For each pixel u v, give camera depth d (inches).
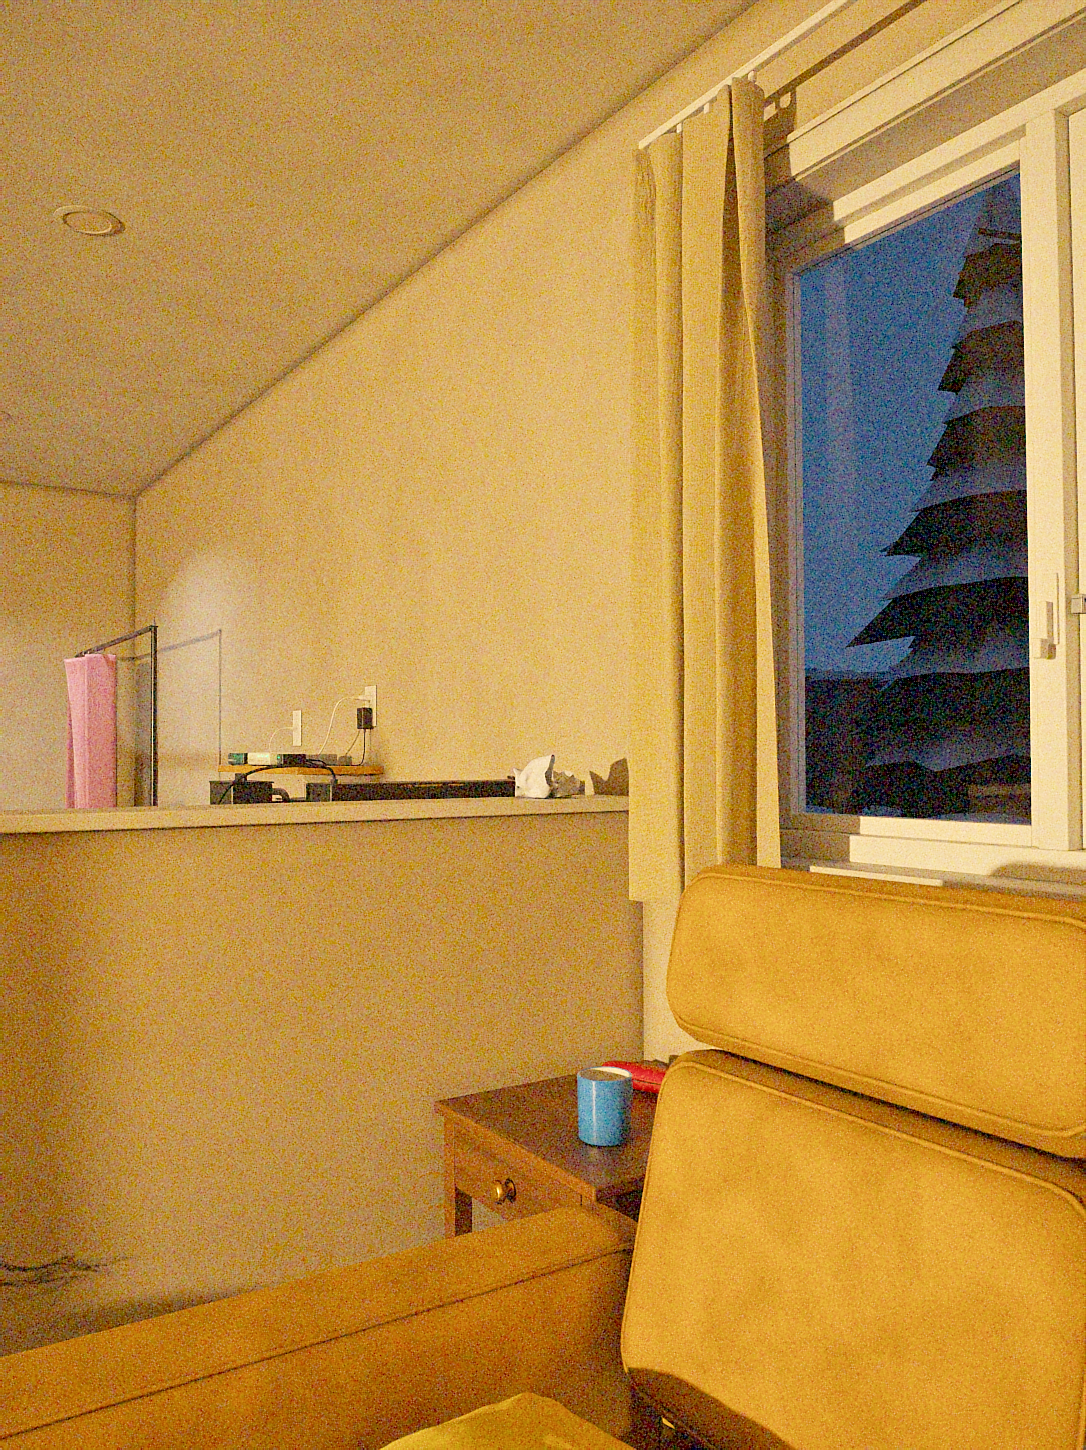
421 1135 73.10
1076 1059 31.92
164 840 64.34
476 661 104.94
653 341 76.54
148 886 63.79
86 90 83.76
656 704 76.01
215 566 173.15
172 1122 64.25
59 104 85.53
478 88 84.05
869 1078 38.19
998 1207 33.33
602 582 88.37
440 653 110.94
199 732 179.40
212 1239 65.37
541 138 91.03
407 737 116.88
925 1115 38.21
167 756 195.43
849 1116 39.24
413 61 80.67
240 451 163.62
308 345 137.22
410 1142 72.64
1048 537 60.88
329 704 134.50
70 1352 38.37
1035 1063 32.50
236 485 164.98
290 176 96.83
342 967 70.28
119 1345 38.87
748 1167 41.17
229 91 84.16
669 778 71.99
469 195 100.39
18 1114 59.73
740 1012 42.40
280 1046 67.93
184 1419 37.41
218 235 107.80
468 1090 75.11
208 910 65.67
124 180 97.18
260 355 140.54
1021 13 57.17
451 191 99.65
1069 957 32.69
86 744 185.35
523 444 98.37
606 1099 63.28
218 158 93.74
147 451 184.55
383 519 122.30
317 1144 69.11
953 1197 34.53
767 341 79.74
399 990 72.43
